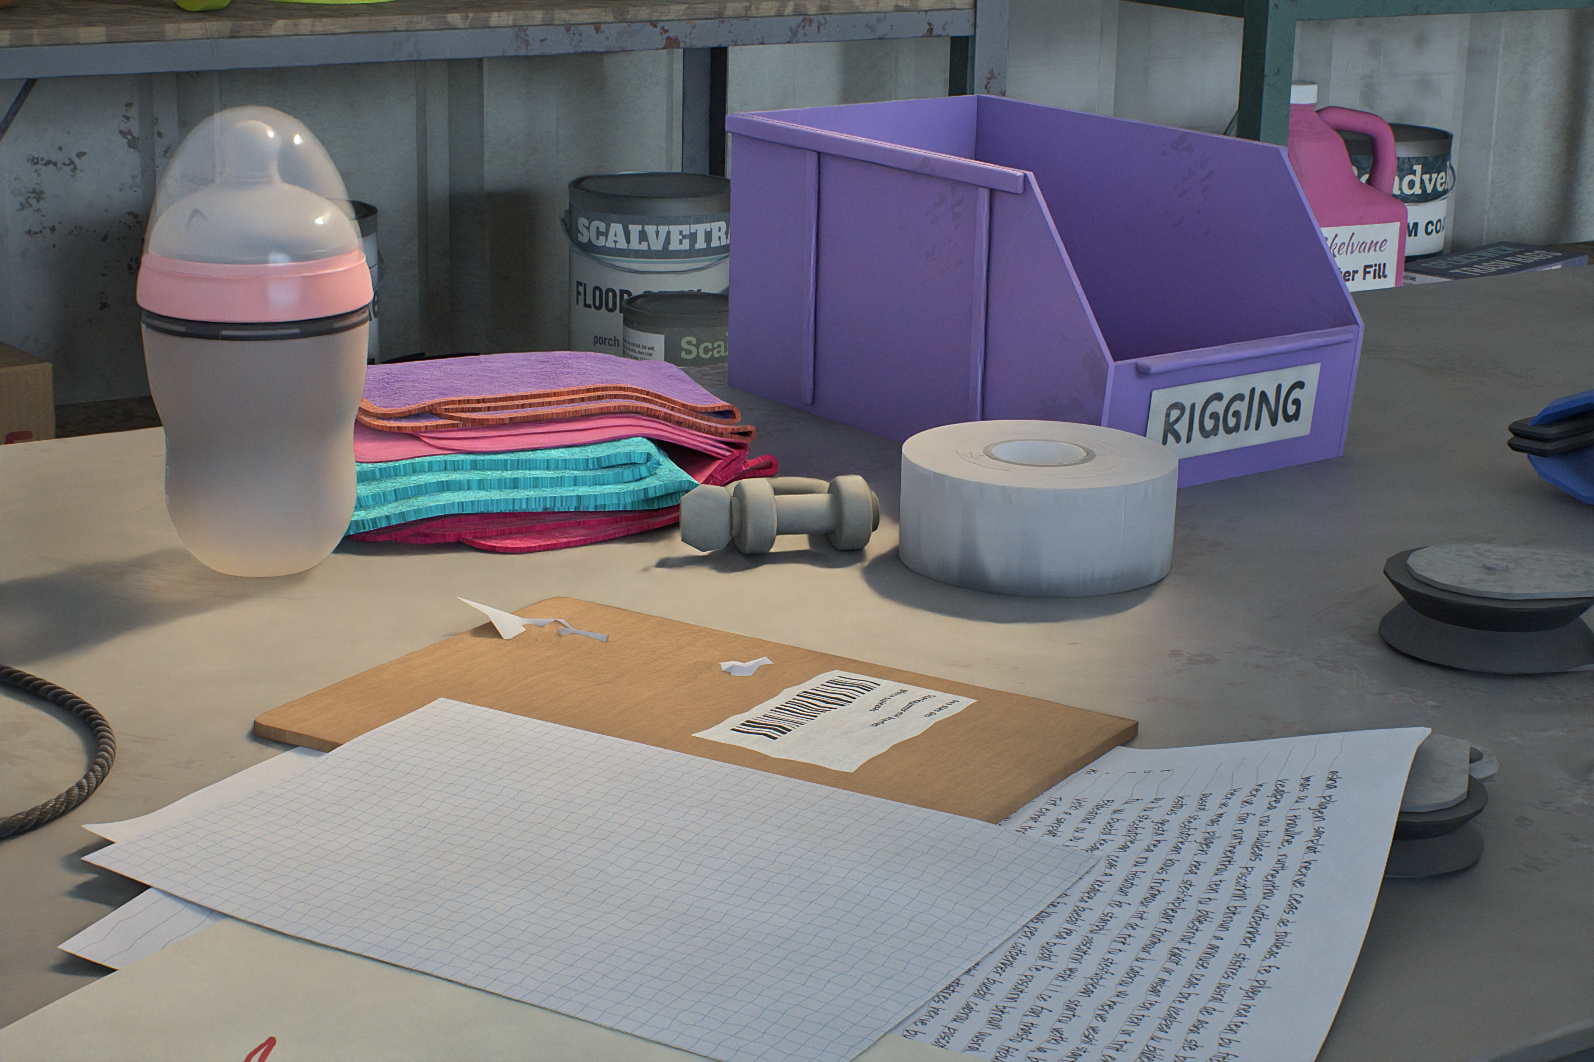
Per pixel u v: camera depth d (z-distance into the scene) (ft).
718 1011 2.055
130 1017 2.037
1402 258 9.487
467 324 10.100
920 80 10.929
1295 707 2.759
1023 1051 2.017
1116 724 2.658
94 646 2.854
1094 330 3.411
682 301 8.235
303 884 2.261
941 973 2.133
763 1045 2.007
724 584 3.110
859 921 2.211
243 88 9.374
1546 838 2.443
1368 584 3.166
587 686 2.716
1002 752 2.568
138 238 9.299
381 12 7.114
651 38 7.439
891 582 3.132
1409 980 2.156
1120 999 2.104
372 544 3.229
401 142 9.730
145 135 9.270
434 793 2.450
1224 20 11.565
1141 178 3.945
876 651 2.896
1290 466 3.672
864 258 3.749
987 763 2.540
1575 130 12.853
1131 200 3.968
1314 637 2.975
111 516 3.316
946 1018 2.065
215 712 2.674
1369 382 4.163
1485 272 9.744
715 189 8.898
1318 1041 2.040
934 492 3.119
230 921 2.192
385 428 3.370
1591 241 11.948
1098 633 2.971
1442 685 2.833
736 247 3.979
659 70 10.203
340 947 2.149
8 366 7.001
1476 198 12.644
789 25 7.658
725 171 9.471
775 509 3.189
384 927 2.184
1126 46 11.417
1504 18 12.417
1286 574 3.197
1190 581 3.162
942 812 2.423
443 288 10.070
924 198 3.630
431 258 10.016
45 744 2.581
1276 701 2.774
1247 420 3.585
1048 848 2.364
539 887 2.267
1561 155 12.858
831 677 2.769
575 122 10.073
